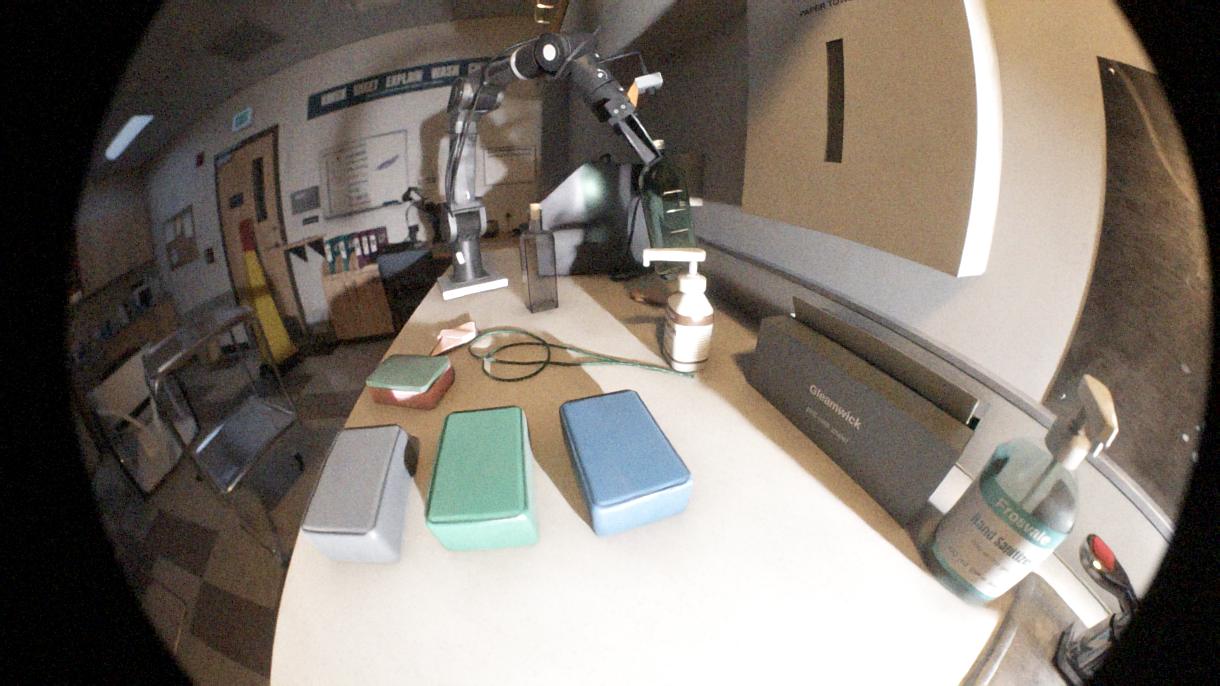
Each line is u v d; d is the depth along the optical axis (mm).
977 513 102
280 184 1497
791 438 279
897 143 177
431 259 1721
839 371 239
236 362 1532
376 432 202
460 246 616
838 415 242
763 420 306
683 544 186
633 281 717
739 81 477
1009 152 132
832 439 248
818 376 263
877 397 203
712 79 549
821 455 255
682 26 486
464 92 430
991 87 104
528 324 501
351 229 1990
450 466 188
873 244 224
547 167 2438
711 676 101
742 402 334
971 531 102
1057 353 116
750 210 375
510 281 709
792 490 223
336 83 1396
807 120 258
